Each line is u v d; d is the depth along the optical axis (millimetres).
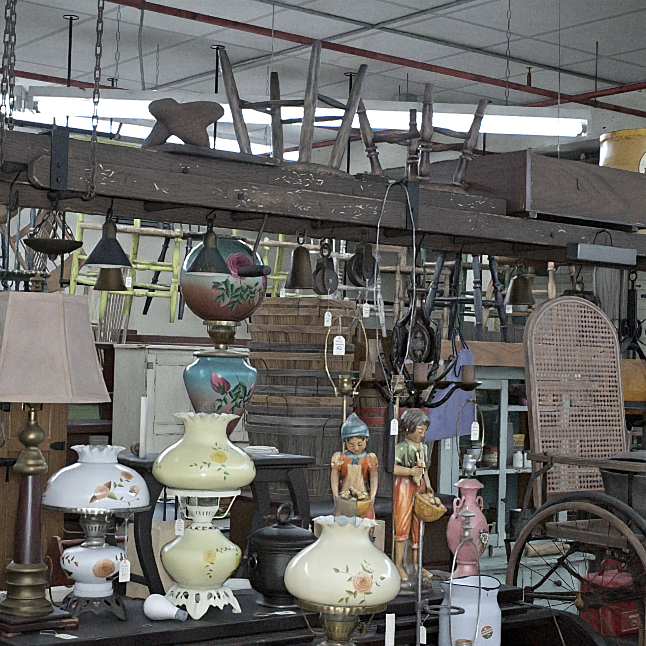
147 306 6895
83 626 3032
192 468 3136
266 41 7062
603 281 6863
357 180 3501
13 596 2976
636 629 4608
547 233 3903
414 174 3982
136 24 6783
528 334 3957
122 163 3066
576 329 4091
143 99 5642
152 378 6942
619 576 4590
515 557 3795
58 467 6265
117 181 3019
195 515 3231
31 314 2931
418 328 3846
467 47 7032
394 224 3536
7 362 2896
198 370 3665
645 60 7236
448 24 6599
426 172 3741
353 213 3448
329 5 6314
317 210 3375
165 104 3143
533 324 3971
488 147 8874
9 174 3238
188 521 3782
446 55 7258
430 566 5802
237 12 6491
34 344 2919
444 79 7866
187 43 7159
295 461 3752
